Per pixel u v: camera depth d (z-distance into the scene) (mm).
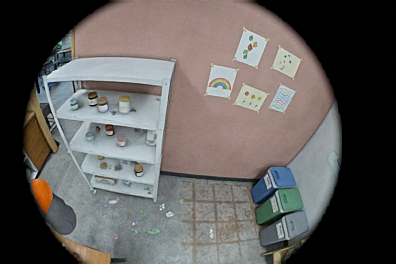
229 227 1726
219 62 1042
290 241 1421
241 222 1793
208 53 994
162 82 732
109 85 1183
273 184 1652
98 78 697
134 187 1767
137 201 1796
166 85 742
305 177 1565
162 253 1377
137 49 970
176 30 870
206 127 1521
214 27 840
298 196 1478
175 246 1466
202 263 1340
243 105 1312
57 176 1704
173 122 1484
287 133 1536
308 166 1547
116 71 747
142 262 1248
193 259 1370
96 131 1325
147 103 1124
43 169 1684
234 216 1852
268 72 1053
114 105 1040
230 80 1145
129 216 1628
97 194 1723
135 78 713
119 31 846
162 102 816
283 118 1386
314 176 1398
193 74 1127
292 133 1532
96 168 1450
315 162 1426
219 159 1891
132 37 895
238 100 1278
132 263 1211
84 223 1392
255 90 1191
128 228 1516
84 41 853
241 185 2253
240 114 1389
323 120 1330
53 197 642
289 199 1435
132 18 780
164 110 854
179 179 2158
